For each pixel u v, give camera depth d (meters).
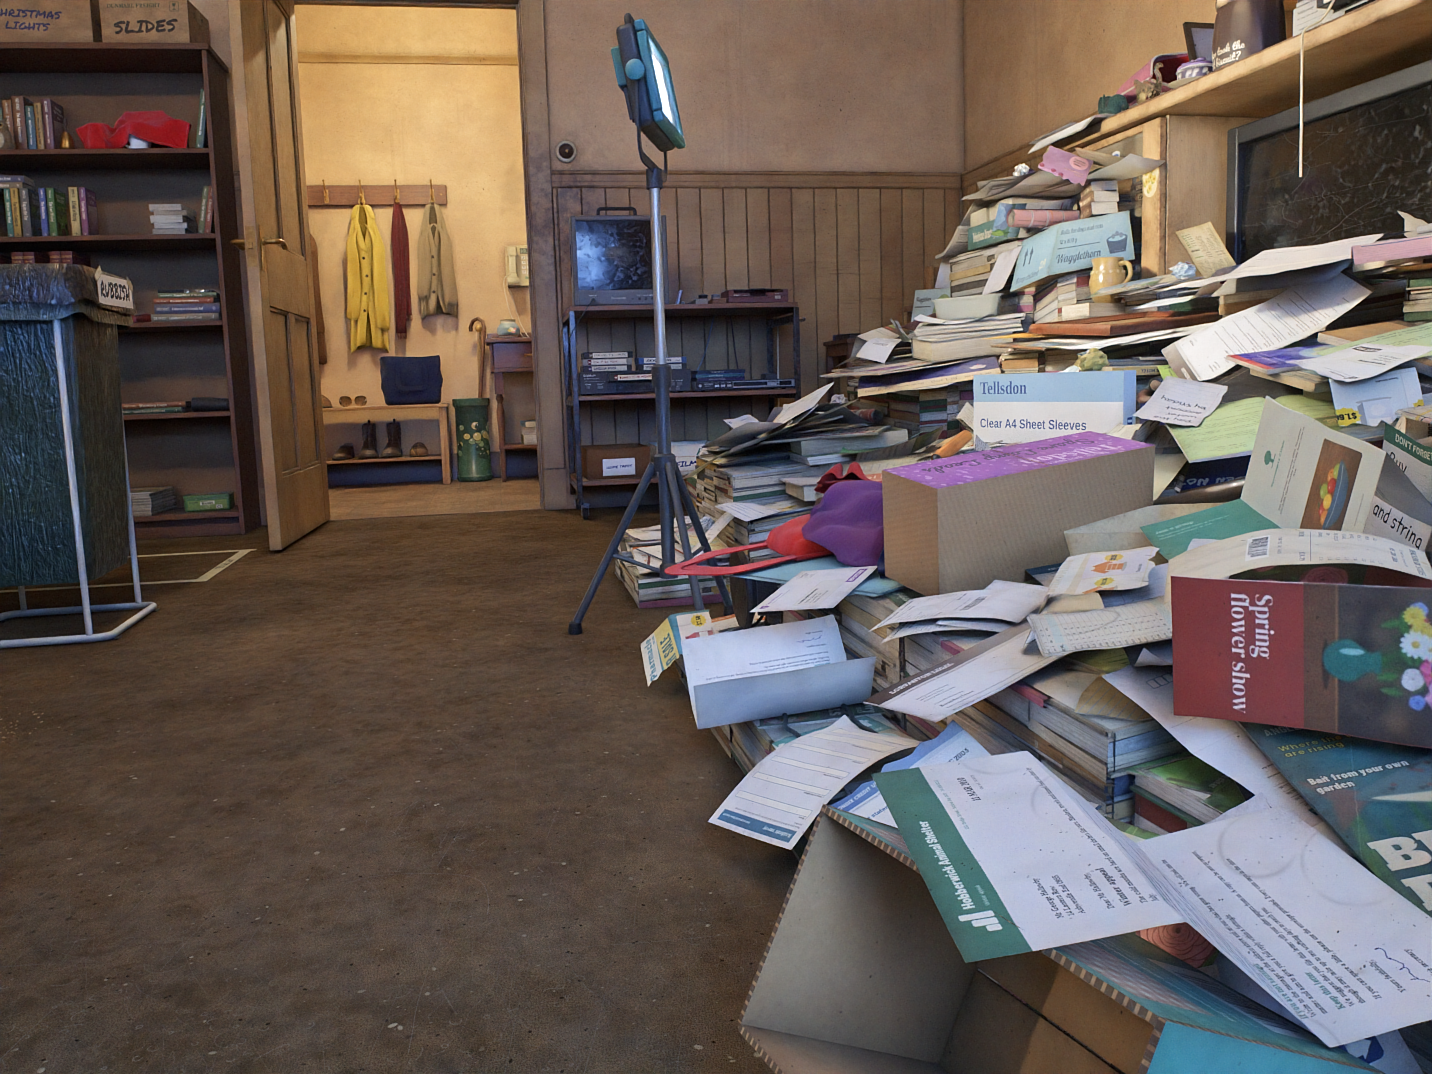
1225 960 0.660
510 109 6.211
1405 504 0.895
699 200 4.594
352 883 1.139
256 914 1.075
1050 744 0.915
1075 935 0.485
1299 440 0.956
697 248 4.614
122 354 4.222
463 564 3.238
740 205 4.626
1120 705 0.871
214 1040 0.862
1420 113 1.970
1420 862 0.614
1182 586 0.754
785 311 4.378
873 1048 0.688
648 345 4.626
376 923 1.051
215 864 1.194
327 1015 0.895
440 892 1.114
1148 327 2.084
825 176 4.674
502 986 0.933
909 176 4.743
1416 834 0.635
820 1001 0.666
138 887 1.141
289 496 3.750
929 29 4.698
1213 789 0.776
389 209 6.154
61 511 2.308
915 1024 0.700
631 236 4.153
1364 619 0.685
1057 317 2.706
